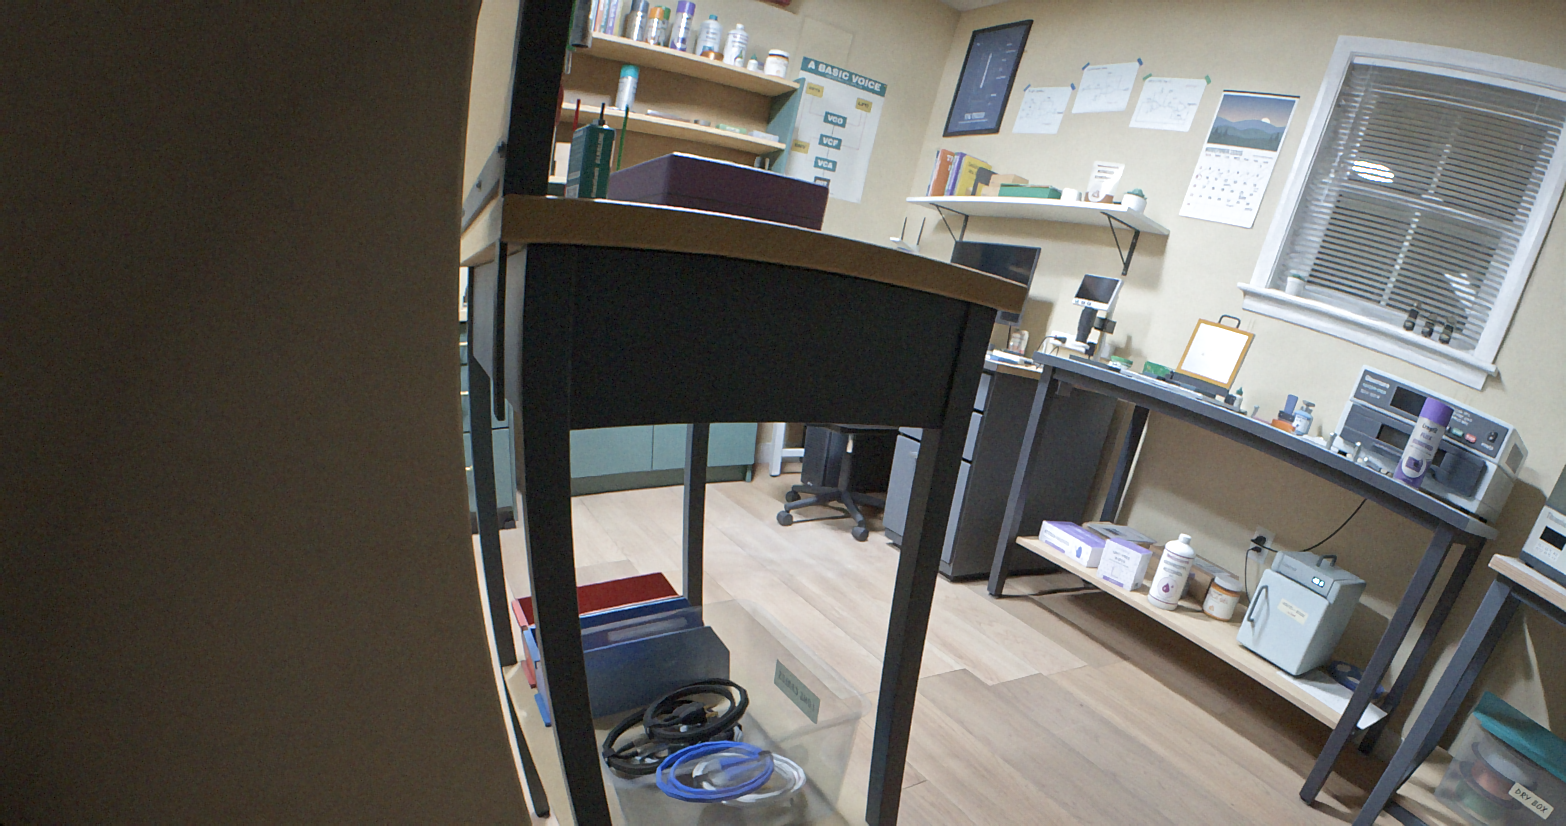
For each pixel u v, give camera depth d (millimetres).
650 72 1341
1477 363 1428
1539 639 1628
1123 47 1592
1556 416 1384
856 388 411
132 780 150
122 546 115
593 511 1961
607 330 267
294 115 87
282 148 92
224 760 192
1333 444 1454
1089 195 1765
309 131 95
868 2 1609
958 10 1839
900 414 452
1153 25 1492
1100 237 1996
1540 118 1045
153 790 161
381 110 109
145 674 143
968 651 1802
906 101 2067
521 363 244
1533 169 1131
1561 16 850
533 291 222
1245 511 2081
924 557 558
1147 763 1605
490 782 342
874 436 2639
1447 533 1234
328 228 123
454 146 140
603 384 286
